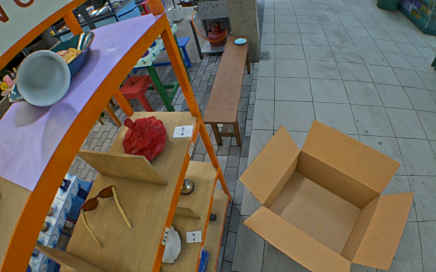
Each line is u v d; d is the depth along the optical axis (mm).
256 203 1480
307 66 2321
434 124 1546
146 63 1566
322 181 1400
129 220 563
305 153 1313
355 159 1104
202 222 917
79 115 264
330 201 1376
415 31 2643
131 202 598
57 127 253
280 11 3466
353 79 2080
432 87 1827
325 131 1183
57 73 269
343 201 1351
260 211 1097
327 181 1356
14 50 155
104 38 439
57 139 236
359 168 1100
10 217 174
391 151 1498
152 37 427
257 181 1154
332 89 2032
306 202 1406
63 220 854
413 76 1979
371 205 1116
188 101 707
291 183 1513
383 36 2587
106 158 539
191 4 4387
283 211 1400
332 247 1187
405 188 1292
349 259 927
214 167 1080
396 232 769
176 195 607
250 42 2287
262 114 1974
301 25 3005
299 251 882
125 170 585
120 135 782
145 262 485
